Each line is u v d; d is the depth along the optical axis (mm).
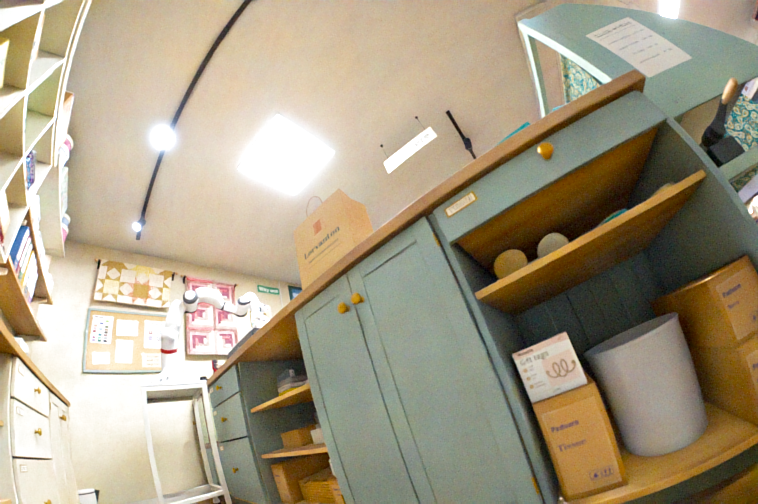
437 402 559
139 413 1445
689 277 527
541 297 855
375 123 1823
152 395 1112
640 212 389
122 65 618
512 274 530
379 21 1077
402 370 618
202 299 1538
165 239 1943
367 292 706
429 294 599
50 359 927
